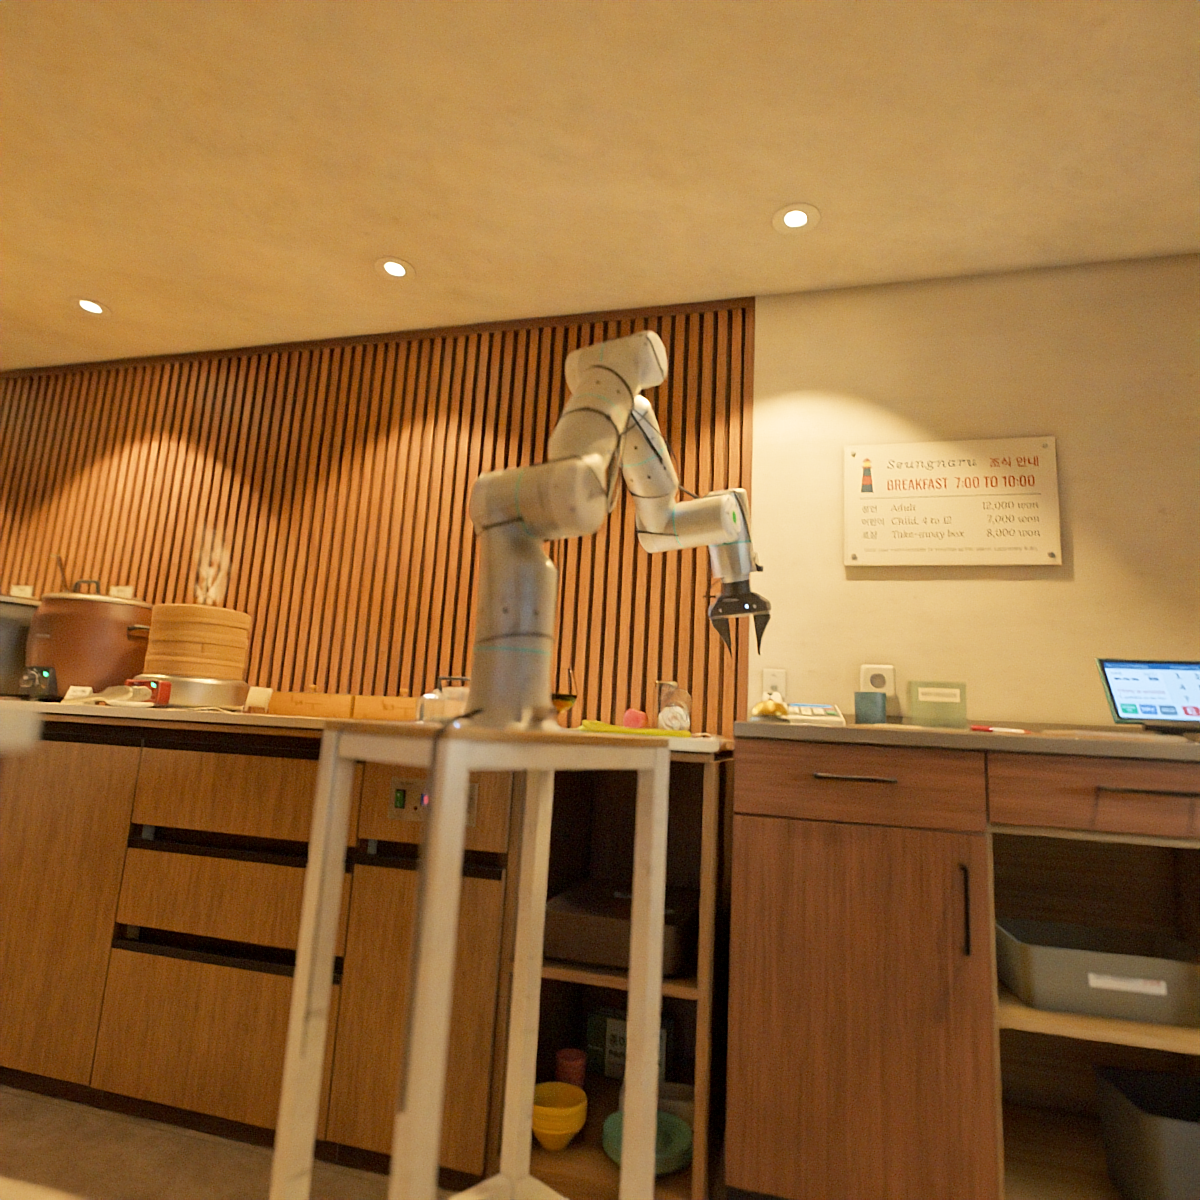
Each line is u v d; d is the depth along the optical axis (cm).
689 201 187.6
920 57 145.1
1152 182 173.2
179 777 175.6
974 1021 131.6
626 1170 112.6
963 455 200.6
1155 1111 145.1
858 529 204.3
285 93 161.7
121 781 179.7
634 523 224.0
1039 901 178.0
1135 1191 132.4
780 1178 135.1
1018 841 181.4
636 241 203.9
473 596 232.7
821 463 211.8
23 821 185.2
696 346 228.3
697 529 160.5
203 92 162.6
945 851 137.6
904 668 196.4
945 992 133.6
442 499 243.7
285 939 161.2
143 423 281.8
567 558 228.5
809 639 204.0
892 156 169.8
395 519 245.1
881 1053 134.5
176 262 225.1
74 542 279.6
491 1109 145.6
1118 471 191.6
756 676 205.9
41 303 252.5
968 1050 131.1
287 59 153.2
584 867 200.7
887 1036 134.7
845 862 141.6
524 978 132.3
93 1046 168.7
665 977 145.7
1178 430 189.7
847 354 215.6
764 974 141.8
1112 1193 138.5
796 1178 134.4
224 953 165.9
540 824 137.1
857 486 206.4
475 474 240.3
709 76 151.8
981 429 202.2
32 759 188.0
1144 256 198.7
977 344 206.5
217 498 265.9
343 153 177.9
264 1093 156.2
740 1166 137.1
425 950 87.8
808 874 142.9
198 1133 160.3
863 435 210.2
